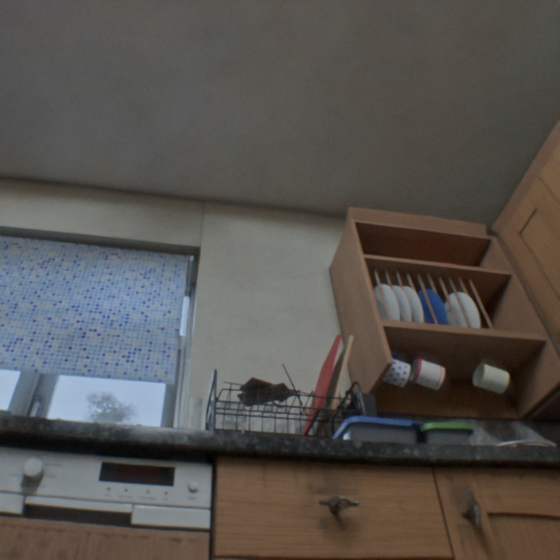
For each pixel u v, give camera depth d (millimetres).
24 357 1645
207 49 1838
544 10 1715
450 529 808
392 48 1824
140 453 848
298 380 1687
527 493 874
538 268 1718
